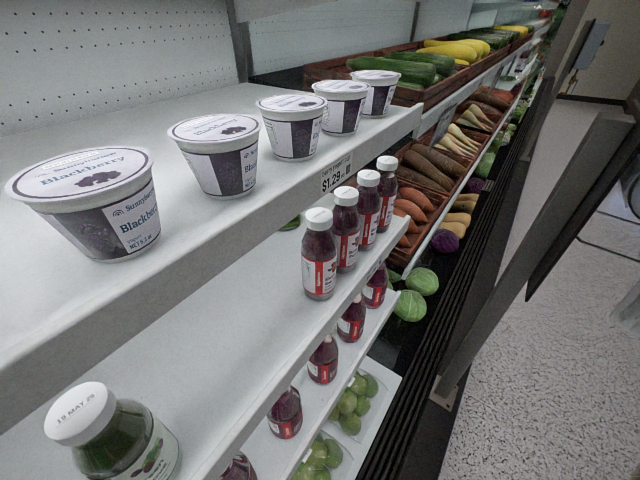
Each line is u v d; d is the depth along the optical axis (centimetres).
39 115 46.7
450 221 179.3
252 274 55.2
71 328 16.2
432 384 100.8
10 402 15.1
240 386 38.7
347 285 52.8
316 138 35.3
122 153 21.7
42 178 18.5
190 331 45.4
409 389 104.3
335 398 60.8
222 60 69.1
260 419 37.4
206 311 48.4
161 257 20.4
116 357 42.1
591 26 184.0
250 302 49.9
